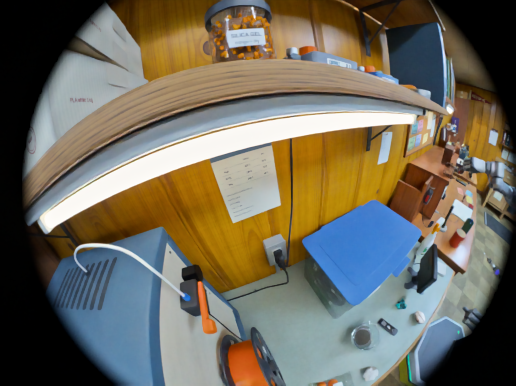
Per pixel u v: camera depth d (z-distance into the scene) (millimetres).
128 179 75
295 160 396
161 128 68
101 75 58
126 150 63
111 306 84
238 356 163
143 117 51
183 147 86
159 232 205
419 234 354
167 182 293
